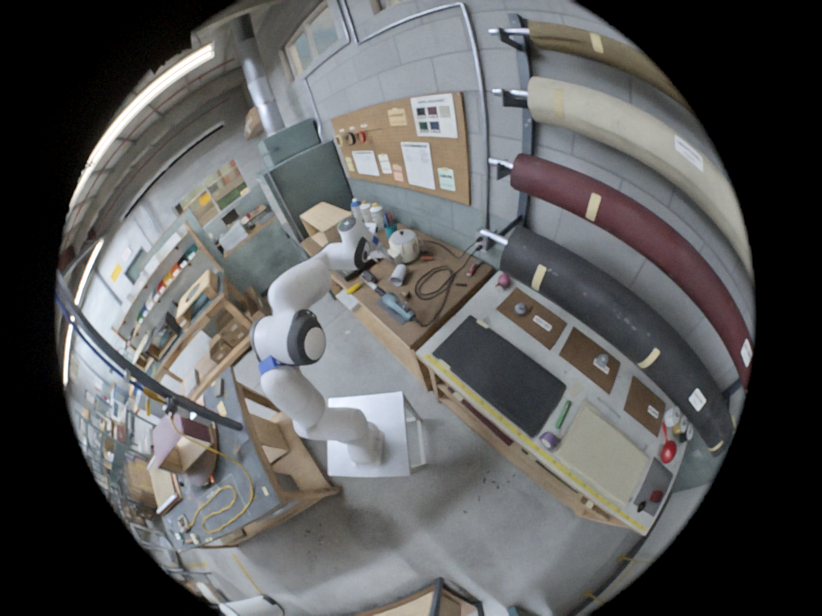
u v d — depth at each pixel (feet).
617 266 1.912
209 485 2.182
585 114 0.730
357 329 7.406
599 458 1.636
